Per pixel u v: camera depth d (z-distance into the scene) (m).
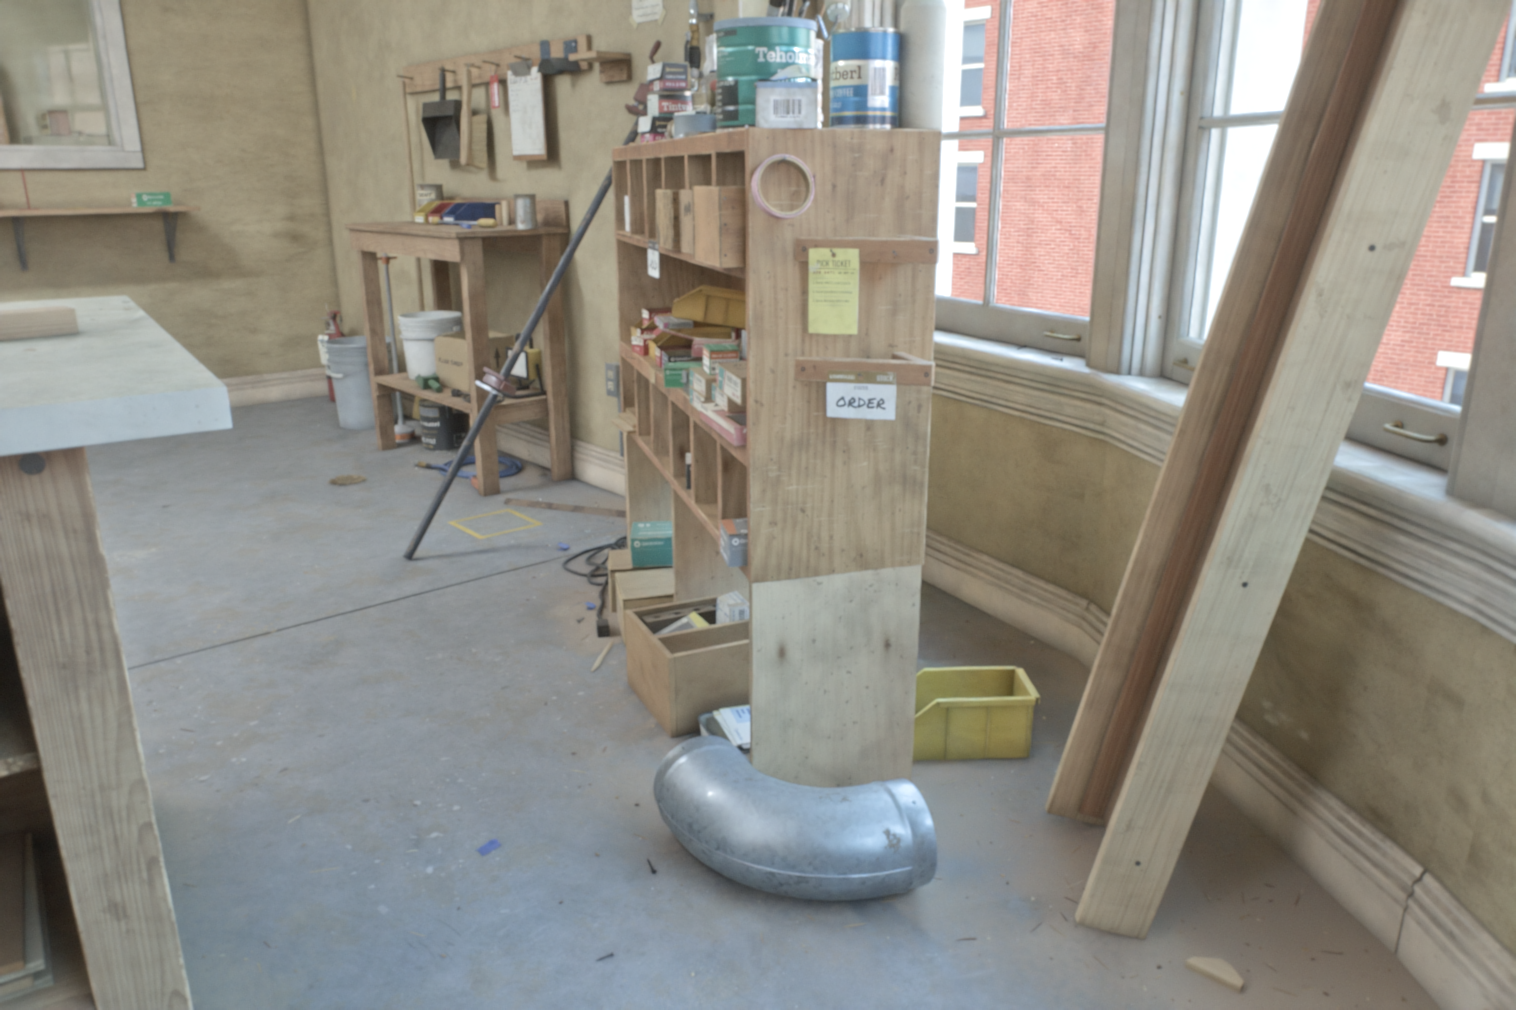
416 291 4.690
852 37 1.579
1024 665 2.424
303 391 5.342
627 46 3.252
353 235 4.061
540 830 1.816
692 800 1.663
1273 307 1.543
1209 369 1.588
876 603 1.833
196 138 4.812
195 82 4.761
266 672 2.394
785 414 1.689
